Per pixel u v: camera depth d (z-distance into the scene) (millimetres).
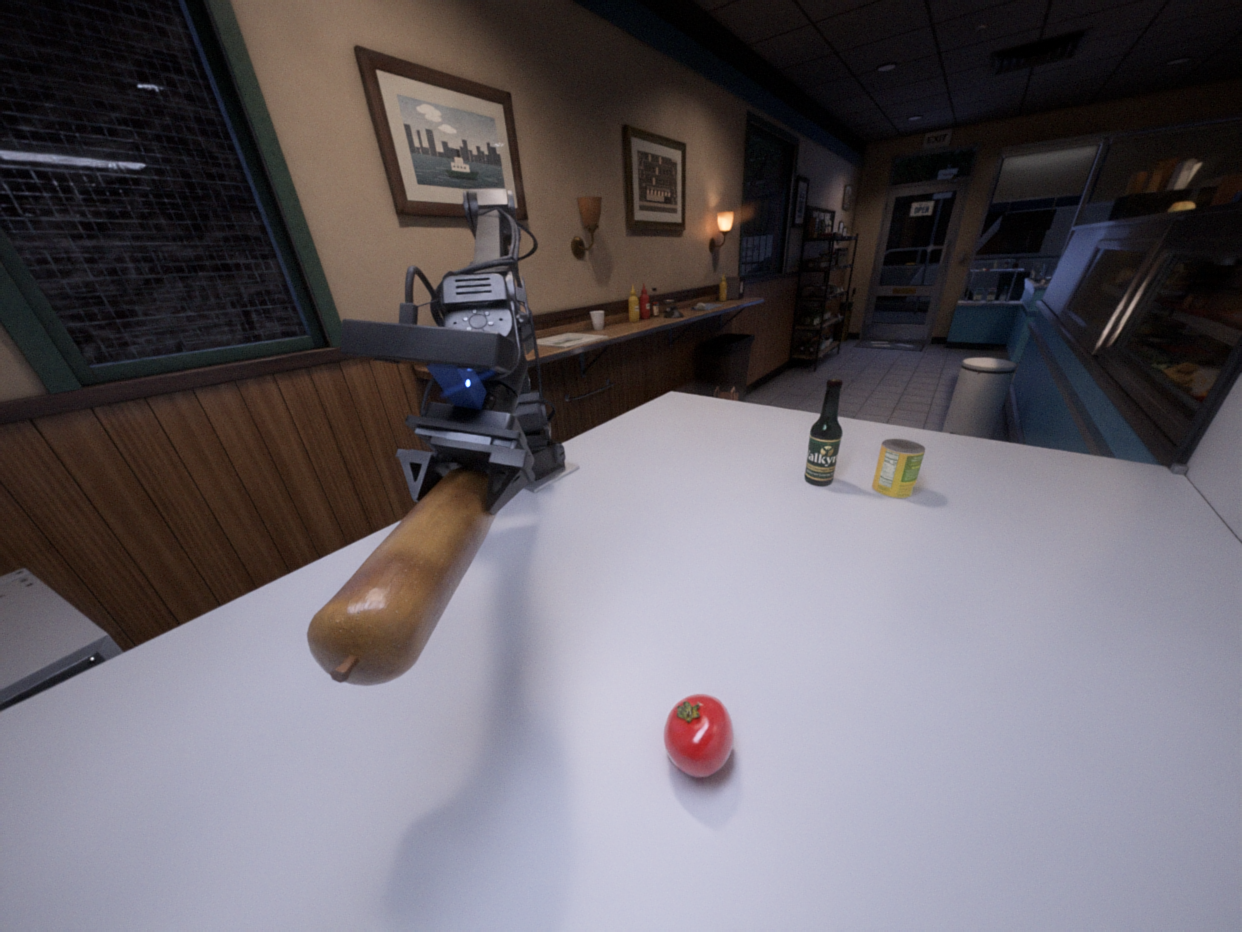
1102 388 1618
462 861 366
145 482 1139
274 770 442
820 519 804
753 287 4030
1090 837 360
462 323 359
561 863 362
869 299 6662
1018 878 339
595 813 393
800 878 346
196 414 1188
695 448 1129
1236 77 4147
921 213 5890
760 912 329
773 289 4451
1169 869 339
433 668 545
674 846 368
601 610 622
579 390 2421
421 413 435
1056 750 422
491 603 646
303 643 593
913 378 4797
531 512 878
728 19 2636
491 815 396
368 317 1477
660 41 2279
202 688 535
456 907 340
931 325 6352
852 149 5512
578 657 550
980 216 5570
